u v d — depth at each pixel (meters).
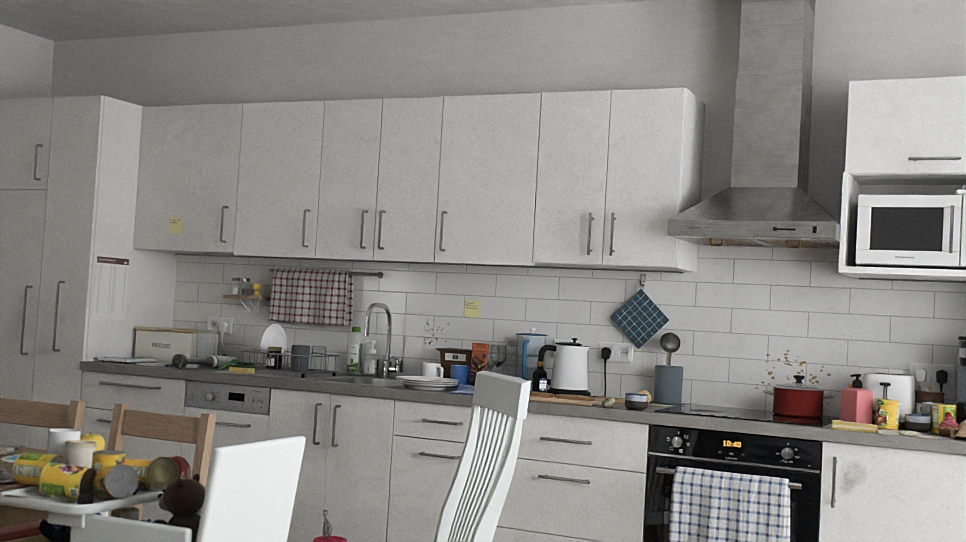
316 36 5.432
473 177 4.657
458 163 4.691
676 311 4.585
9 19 5.723
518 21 4.978
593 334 4.730
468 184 4.665
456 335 5.003
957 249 3.828
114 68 5.965
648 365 4.621
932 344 4.169
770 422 3.859
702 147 4.573
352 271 5.254
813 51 4.426
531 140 4.556
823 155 4.384
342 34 5.369
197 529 2.572
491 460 3.191
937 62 4.231
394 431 4.435
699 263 4.557
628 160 4.375
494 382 3.307
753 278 4.461
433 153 4.744
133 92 5.900
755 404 4.428
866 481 3.680
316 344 5.314
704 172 4.580
